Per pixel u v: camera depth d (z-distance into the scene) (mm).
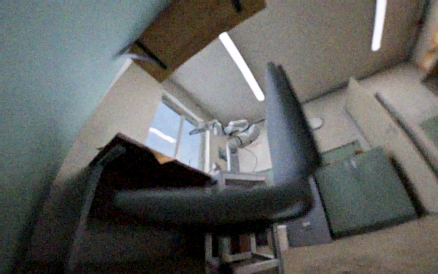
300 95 2674
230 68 2202
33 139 135
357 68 2020
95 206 726
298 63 2080
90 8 88
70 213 670
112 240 820
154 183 1205
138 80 1675
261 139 2937
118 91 1367
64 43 91
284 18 1519
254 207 199
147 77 1839
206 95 2675
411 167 867
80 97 298
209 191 234
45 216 536
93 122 1042
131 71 1611
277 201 190
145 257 955
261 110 3056
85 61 175
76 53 128
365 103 1452
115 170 939
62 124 265
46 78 97
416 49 1288
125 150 663
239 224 298
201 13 413
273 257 665
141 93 1656
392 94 1604
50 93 124
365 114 1531
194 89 2543
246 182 1081
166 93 2115
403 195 860
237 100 2802
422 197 732
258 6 392
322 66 2083
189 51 534
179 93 2400
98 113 1106
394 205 883
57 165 518
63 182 706
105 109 1180
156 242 1107
